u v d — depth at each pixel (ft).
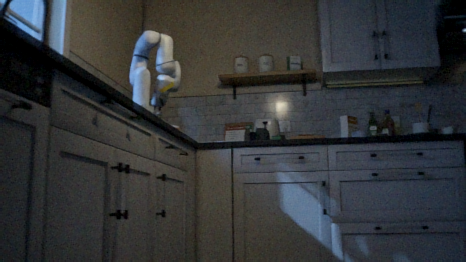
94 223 4.927
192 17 12.283
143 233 6.386
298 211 9.022
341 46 10.307
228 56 11.920
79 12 8.890
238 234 9.121
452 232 8.462
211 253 9.151
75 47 8.693
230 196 9.280
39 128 3.929
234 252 9.076
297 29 11.728
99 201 5.071
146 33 7.553
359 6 10.393
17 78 3.640
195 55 12.081
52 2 8.334
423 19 10.093
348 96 11.192
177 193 8.143
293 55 11.629
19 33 3.553
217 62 11.943
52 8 8.311
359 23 10.326
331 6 10.505
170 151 7.824
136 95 7.345
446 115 10.721
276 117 11.408
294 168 9.154
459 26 9.433
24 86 3.731
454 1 10.957
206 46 12.072
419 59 9.938
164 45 7.657
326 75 10.479
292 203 9.068
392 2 10.278
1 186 3.429
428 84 10.913
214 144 9.437
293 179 9.121
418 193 8.694
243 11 12.063
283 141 9.207
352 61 10.207
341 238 8.776
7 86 3.509
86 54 9.136
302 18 11.755
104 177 5.223
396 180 8.804
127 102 5.738
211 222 9.256
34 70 3.881
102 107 5.196
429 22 10.037
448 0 11.168
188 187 8.836
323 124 11.181
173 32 12.302
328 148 9.107
